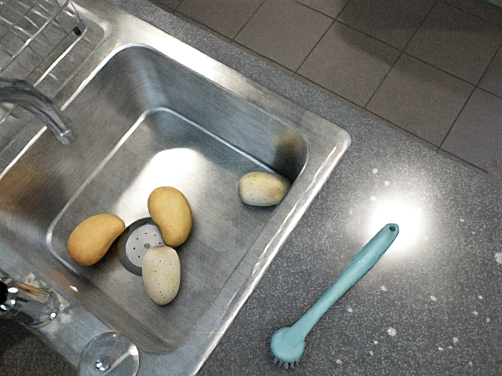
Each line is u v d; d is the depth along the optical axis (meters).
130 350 0.636
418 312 0.637
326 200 0.705
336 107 0.763
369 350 0.623
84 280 0.865
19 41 0.867
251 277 0.666
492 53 1.840
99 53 0.835
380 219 0.689
